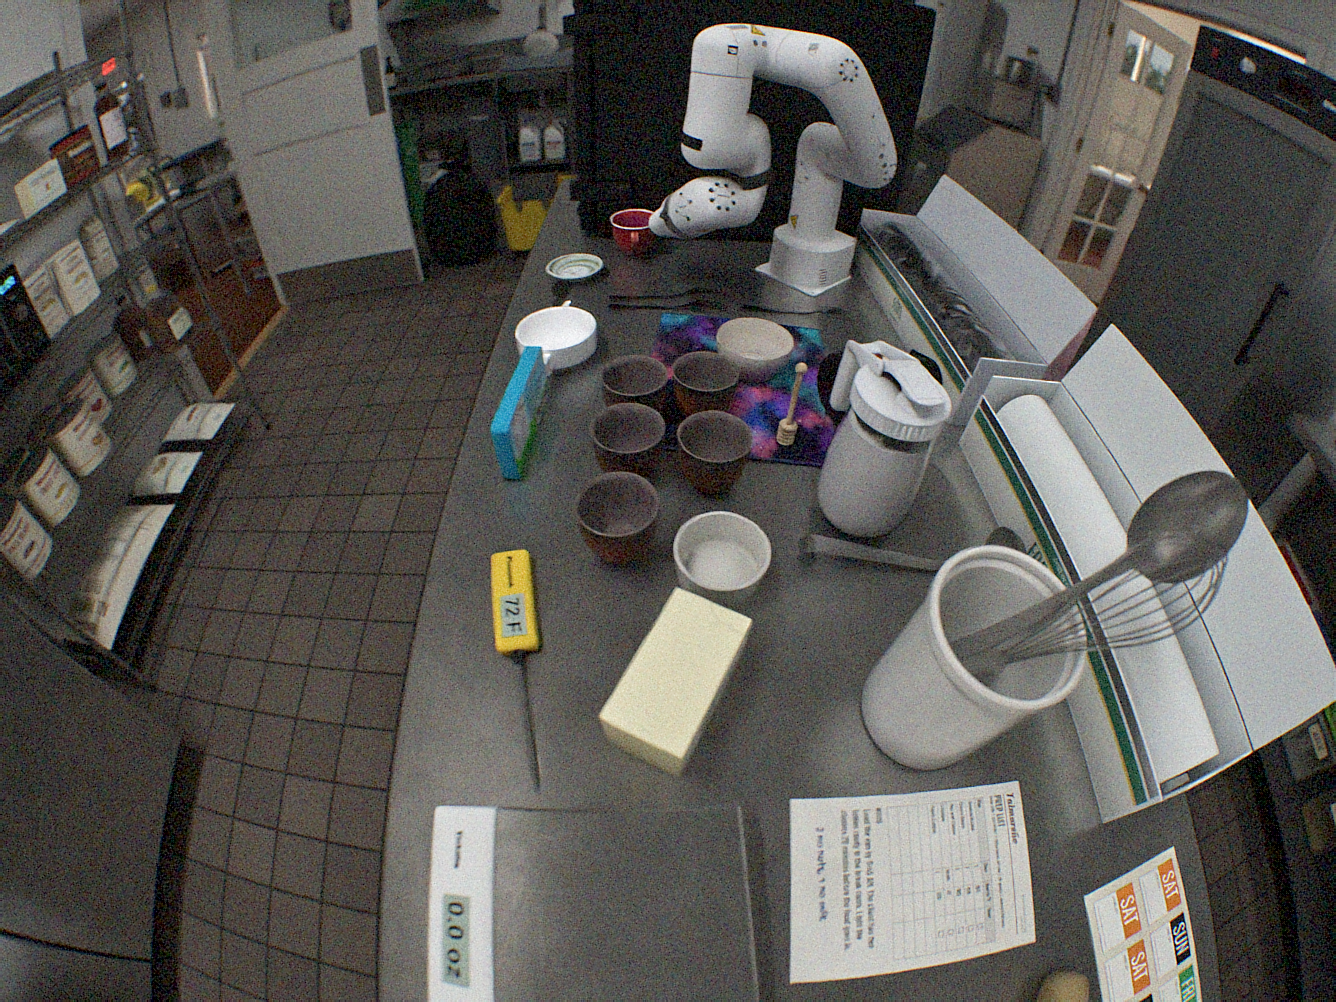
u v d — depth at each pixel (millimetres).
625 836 328
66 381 1000
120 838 638
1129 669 386
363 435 1888
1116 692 376
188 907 767
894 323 841
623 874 310
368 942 855
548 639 476
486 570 518
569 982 258
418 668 447
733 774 407
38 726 501
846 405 582
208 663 1239
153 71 2495
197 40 2493
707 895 303
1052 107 2268
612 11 662
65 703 596
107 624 1016
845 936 319
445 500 1706
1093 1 1591
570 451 626
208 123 3191
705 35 521
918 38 691
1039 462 541
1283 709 266
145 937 573
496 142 3617
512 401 563
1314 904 543
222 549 1508
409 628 1406
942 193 858
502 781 391
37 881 343
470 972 265
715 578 520
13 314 593
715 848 325
